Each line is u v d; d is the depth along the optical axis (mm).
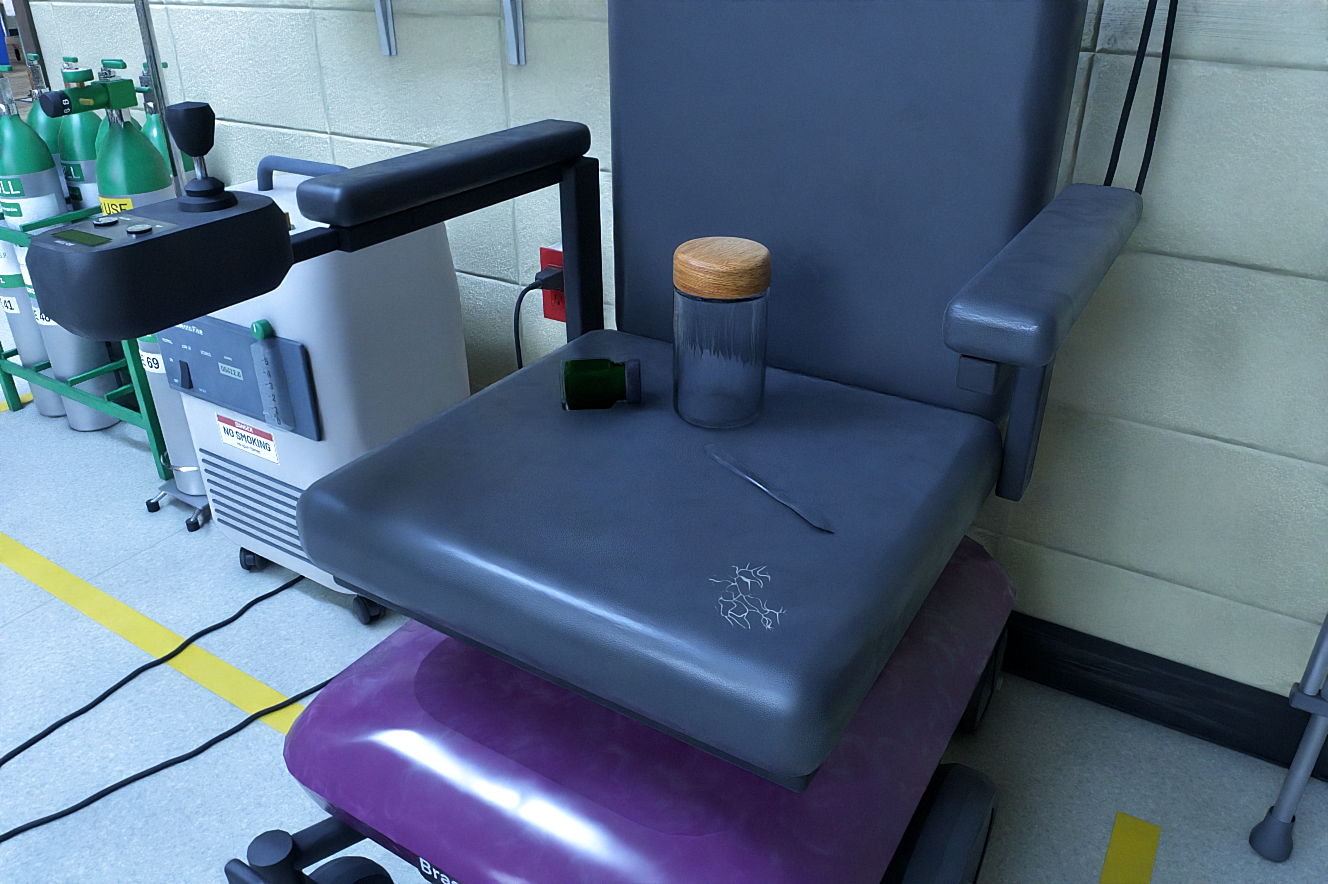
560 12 1325
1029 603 1315
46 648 1410
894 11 794
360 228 793
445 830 736
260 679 1356
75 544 1651
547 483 769
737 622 615
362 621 1455
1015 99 773
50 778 1190
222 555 1624
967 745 1246
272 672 1369
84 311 603
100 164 1457
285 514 1394
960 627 936
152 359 1596
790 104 875
